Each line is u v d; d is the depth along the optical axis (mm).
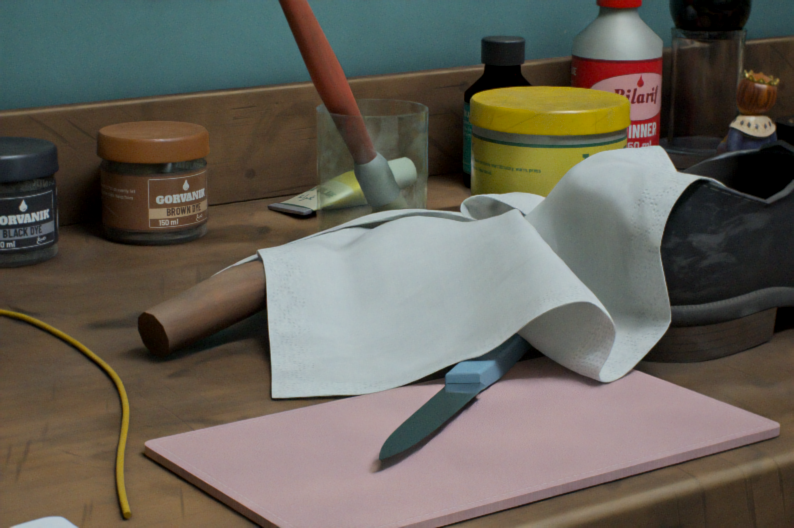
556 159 1073
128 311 960
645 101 1291
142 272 1039
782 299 911
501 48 1241
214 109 1194
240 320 903
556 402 804
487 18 1330
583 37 1295
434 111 1297
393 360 868
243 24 1214
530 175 1078
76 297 986
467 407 796
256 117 1213
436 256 918
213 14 1199
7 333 919
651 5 1419
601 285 886
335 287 919
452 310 884
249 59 1222
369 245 933
